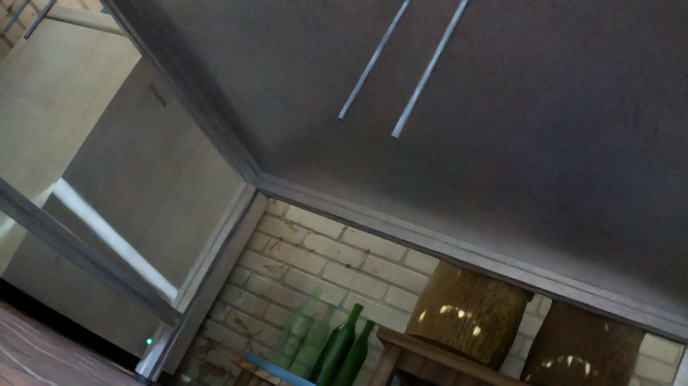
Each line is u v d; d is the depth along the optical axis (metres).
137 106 1.846
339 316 2.383
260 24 1.258
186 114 2.041
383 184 1.667
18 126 1.813
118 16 1.405
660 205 1.130
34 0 2.092
